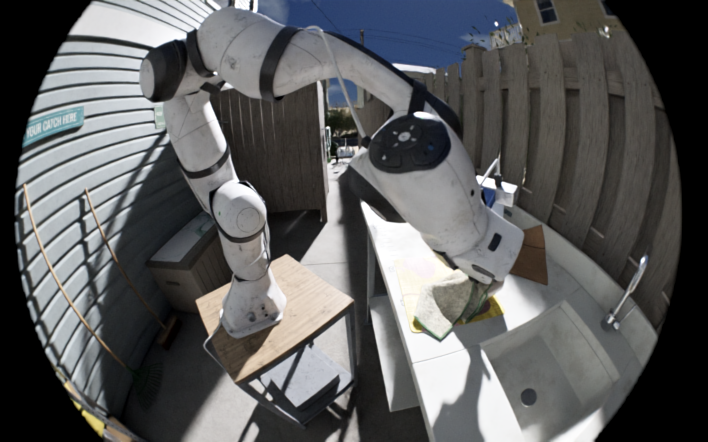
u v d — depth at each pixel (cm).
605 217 33.9
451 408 20.8
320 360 89.9
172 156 157.1
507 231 19.3
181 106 26.6
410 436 60.4
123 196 93.8
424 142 14.2
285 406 70.5
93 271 56.9
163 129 136.1
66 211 37.1
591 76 23.2
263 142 242.0
